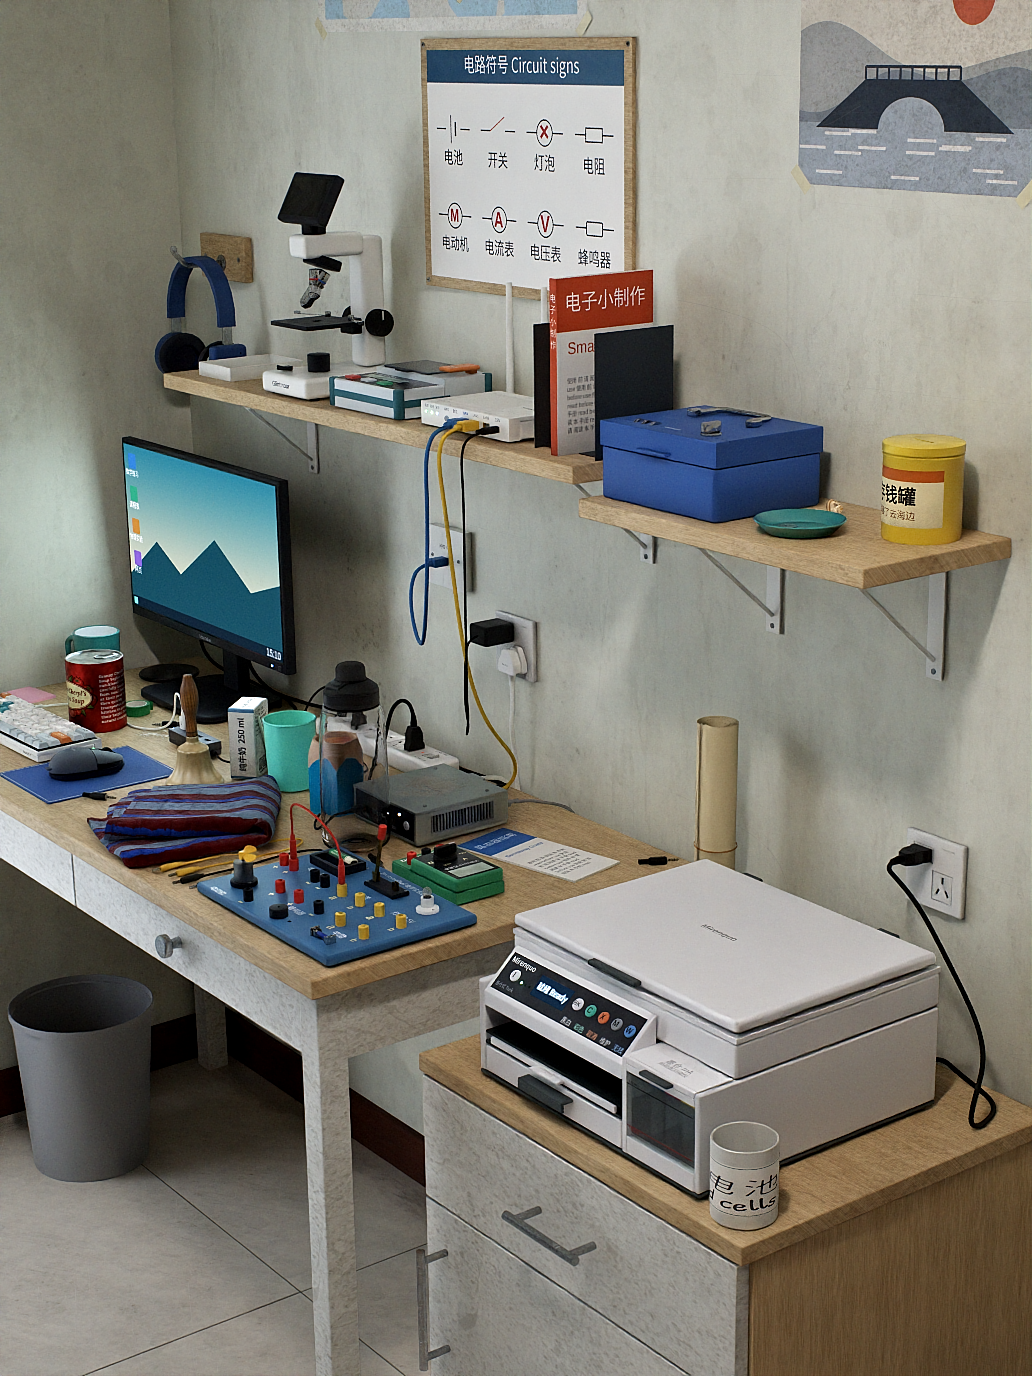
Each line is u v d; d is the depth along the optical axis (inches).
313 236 123.29
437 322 124.96
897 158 95.61
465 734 130.00
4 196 138.73
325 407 121.86
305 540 140.58
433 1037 138.79
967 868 99.74
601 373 104.73
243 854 109.59
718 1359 89.67
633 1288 93.55
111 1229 137.51
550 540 120.15
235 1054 160.00
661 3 105.76
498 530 123.80
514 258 117.84
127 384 146.41
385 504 132.49
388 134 125.55
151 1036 157.71
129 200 143.73
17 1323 127.63
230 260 140.64
